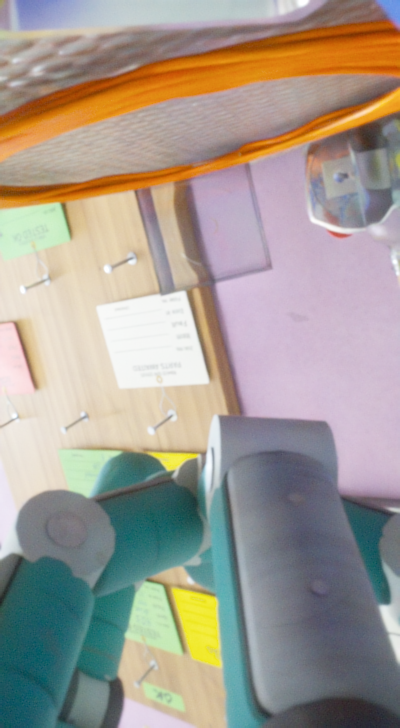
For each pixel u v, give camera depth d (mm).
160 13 109
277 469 92
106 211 673
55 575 105
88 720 146
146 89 168
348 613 70
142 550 120
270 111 320
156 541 123
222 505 92
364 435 576
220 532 89
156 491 129
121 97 170
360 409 571
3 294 829
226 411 644
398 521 123
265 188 571
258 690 65
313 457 98
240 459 96
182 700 826
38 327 802
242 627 72
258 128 365
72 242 719
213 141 372
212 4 113
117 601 161
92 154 317
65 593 104
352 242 533
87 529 115
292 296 583
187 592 749
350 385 571
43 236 738
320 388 591
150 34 166
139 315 674
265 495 87
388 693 64
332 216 423
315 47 170
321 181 419
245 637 71
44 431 856
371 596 75
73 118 181
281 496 86
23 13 97
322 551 78
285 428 101
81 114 178
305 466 93
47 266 758
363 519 126
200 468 132
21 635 96
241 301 621
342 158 413
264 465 92
